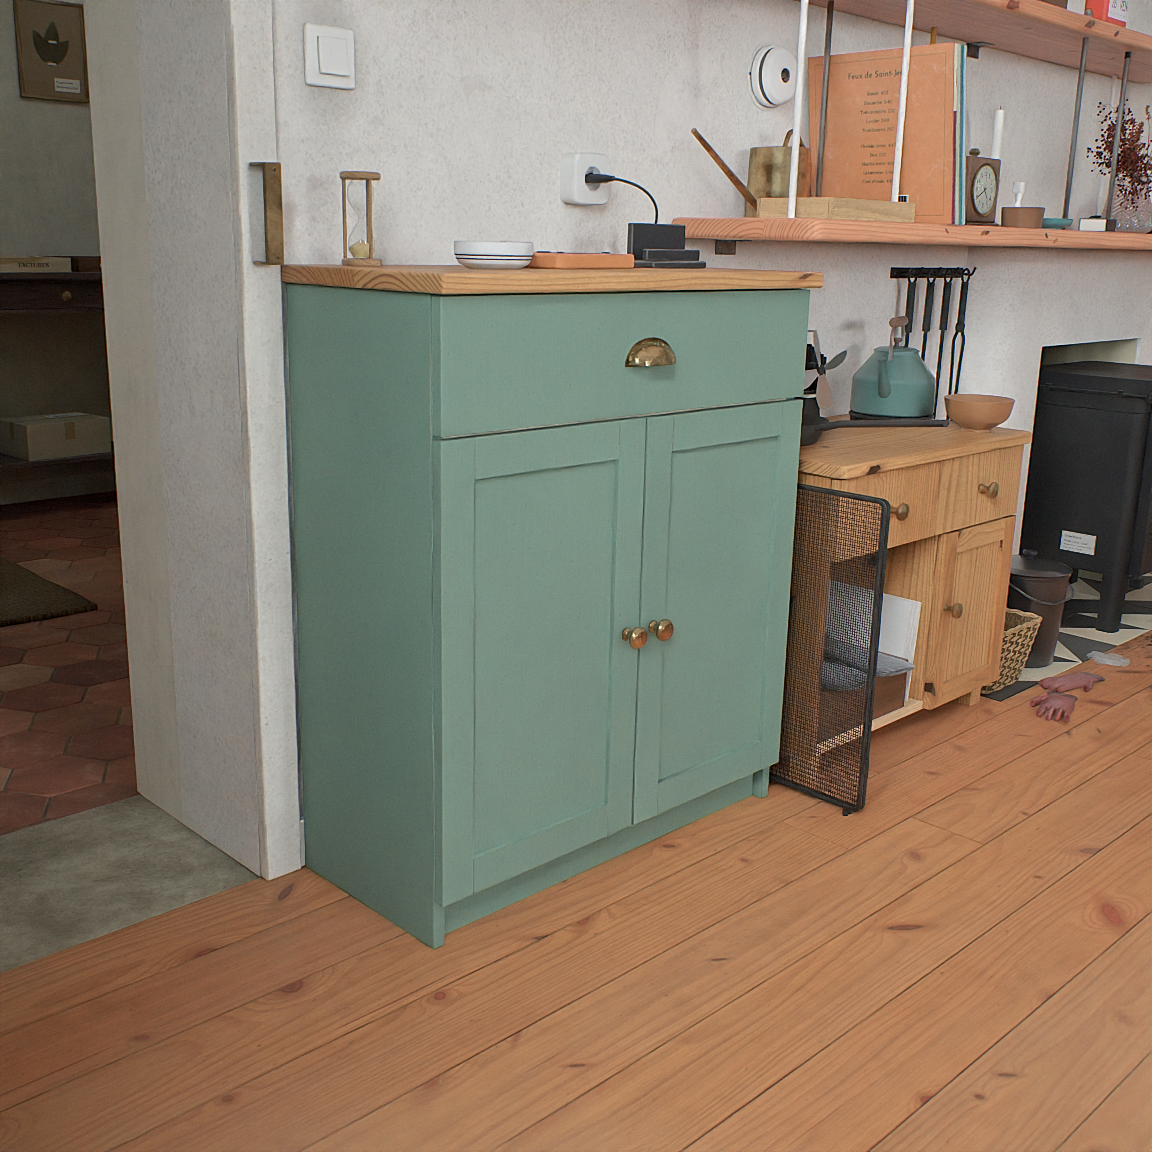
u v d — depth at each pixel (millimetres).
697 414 1904
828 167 2512
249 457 1773
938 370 2997
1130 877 2011
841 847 2089
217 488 1852
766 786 2267
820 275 2022
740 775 2170
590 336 1716
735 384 1954
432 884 1738
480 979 1694
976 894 1947
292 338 1773
